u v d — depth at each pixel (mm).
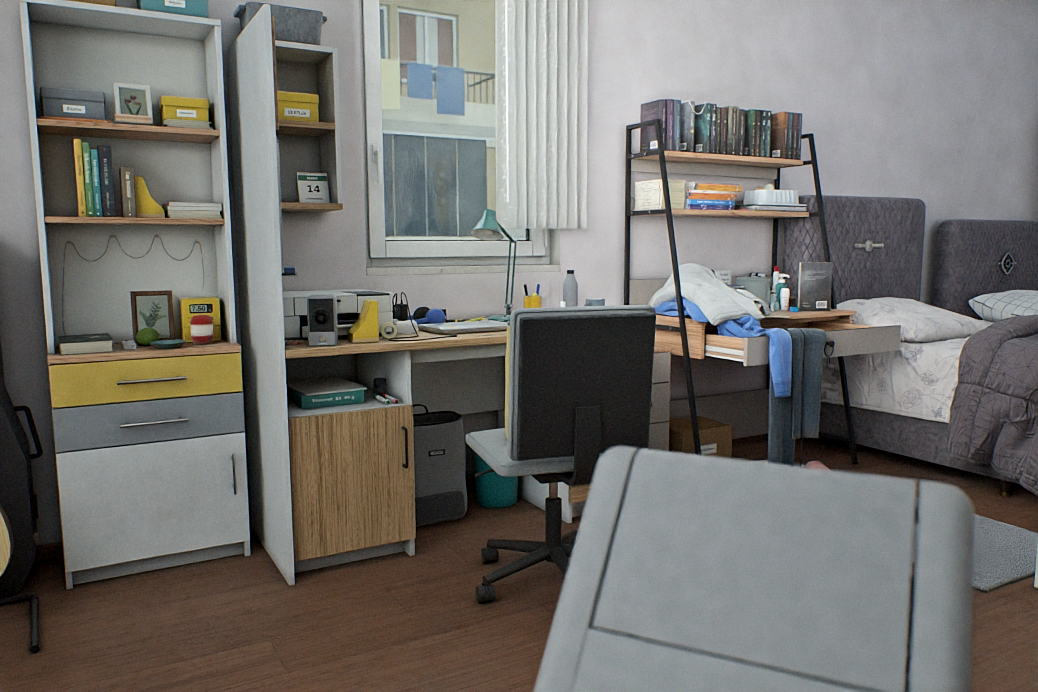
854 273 4273
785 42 4139
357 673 1990
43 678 1974
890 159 4644
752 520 733
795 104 4223
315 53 2795
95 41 2618
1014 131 5212
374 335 2610
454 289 3373
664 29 3755
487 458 2346
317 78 2967
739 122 3797
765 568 704
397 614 2309
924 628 634
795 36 4169
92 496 2479
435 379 3277
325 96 2894
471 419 3482
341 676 1976
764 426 4331
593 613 741
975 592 2436
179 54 2744
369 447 2613
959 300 4814
